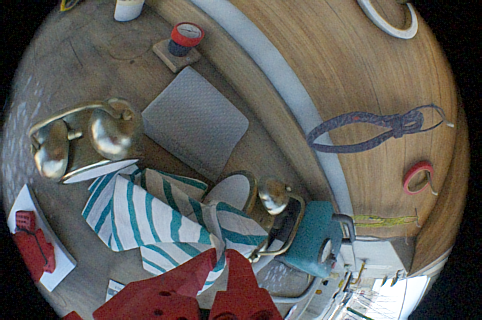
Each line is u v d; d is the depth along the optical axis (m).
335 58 0.162
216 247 0.096
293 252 0.267
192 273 0.065
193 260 0.079
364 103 0.181
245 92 0.314
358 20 0.089
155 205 0.118
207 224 0.126
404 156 0.169
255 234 0.130
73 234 0.113
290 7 0.133
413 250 0.187
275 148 0.380
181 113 0.243
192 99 0.249
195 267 0.071
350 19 0.096
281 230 0.289
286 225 0.292
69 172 0.064
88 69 0.143
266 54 0.239
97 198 0.149
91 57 0.142
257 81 0.277
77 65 0.125
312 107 0.272
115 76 0.179
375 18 0.057
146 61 0.213
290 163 0.405
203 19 0.209
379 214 0.313
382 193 0.265
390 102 0.142
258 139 0.349
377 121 0.156
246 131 0.330
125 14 0.152
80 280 0.088
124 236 0.132
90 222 0.134
